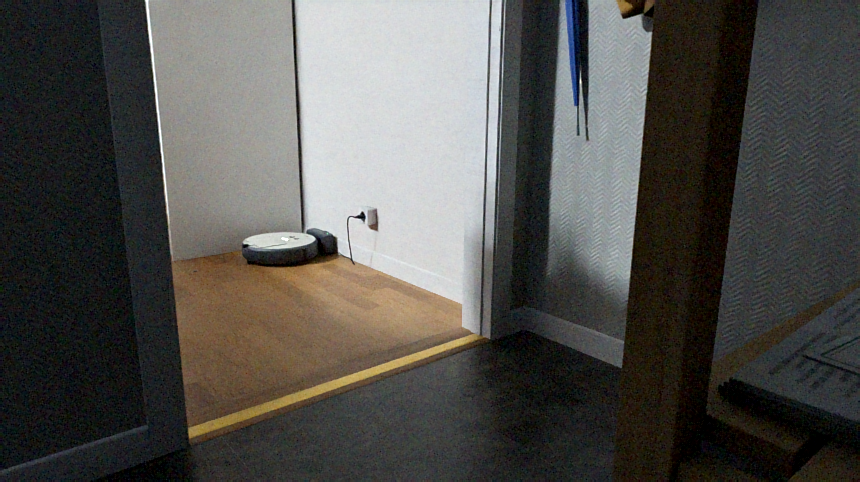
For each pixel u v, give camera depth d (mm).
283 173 2741
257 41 2551
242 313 1913
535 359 1593
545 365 1558
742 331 1294
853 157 1090
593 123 1514
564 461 1148
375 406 1346
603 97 1480
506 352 1635
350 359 1586
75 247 1001
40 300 983
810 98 1130
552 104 1606
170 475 1098
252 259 2420
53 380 1018
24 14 899
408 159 2143
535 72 1627
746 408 330
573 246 1620
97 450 1078
